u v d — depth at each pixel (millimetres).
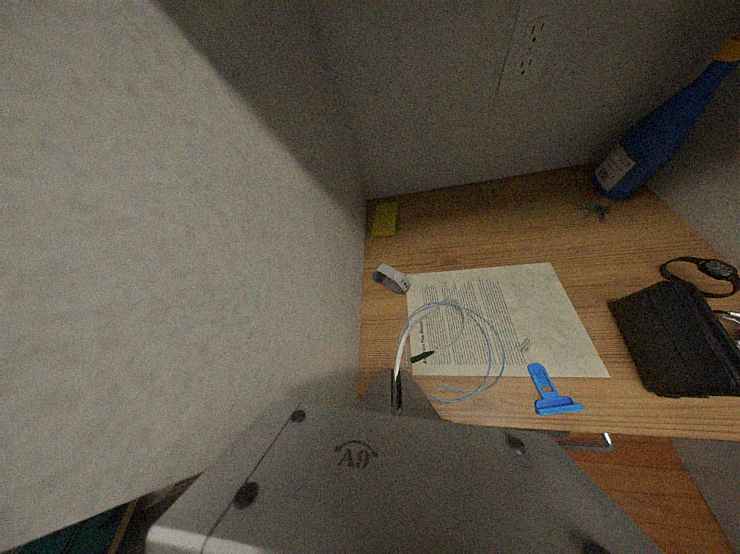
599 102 390
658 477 774
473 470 69
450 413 308
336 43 329
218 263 113
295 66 226
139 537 890
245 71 147
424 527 53
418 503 58
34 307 57
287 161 193
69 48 67
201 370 100
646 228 384
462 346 350
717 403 255
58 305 61
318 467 67
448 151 477
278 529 51
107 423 68
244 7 152
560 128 430
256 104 156
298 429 83
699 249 347
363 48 334
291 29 224
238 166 133
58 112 64
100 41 74
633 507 752
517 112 407
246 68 148
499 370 321
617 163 400
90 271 67
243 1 151
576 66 347
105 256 71
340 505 57
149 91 88
